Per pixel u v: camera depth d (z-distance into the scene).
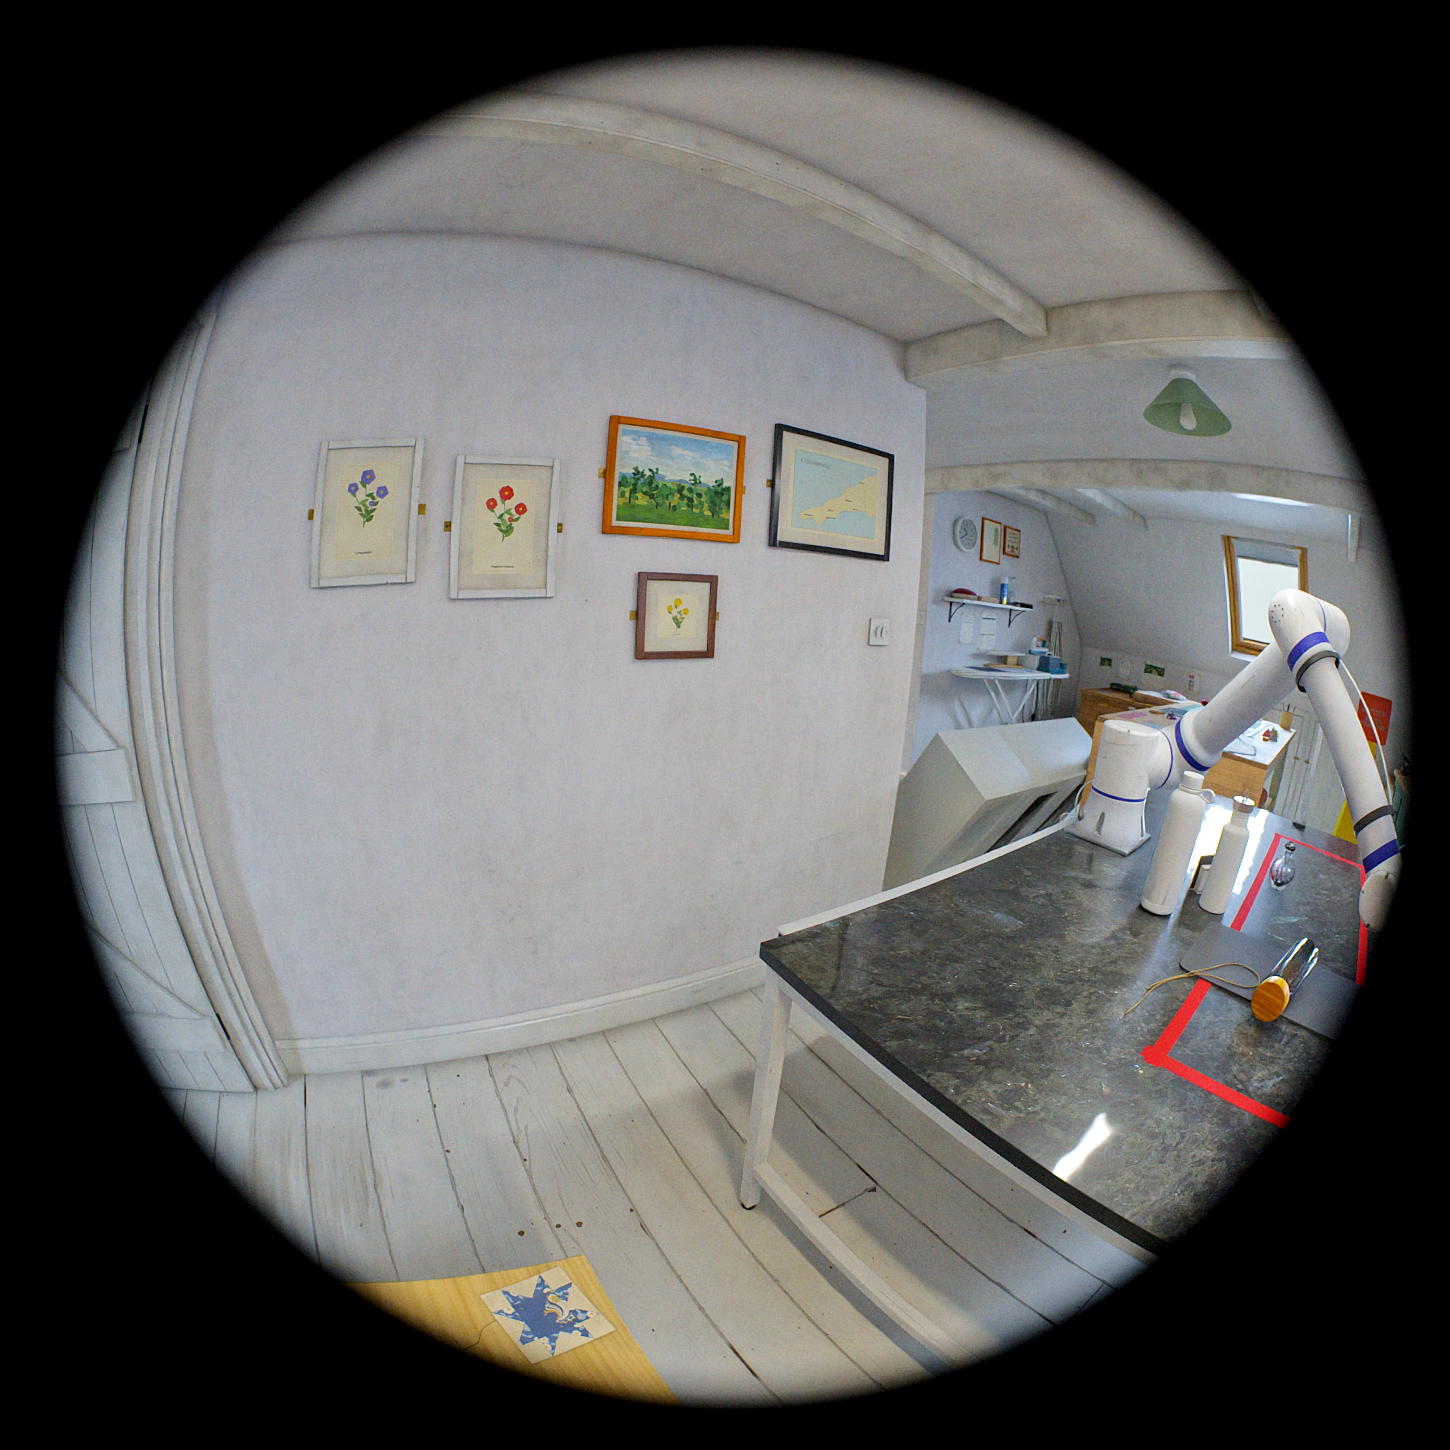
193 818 0.932
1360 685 2.529
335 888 1.195
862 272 1.233
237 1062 0.978
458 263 0.983
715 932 1.827
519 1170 1.085
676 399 1.369
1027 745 2.434
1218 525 3.073
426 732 1.256
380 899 1.263
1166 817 0.916
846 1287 0.811
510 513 1.232
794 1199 0.904
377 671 1.166
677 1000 1.792
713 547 1.526
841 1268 0.738
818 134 0.661
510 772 1.385
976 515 3.976
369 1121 1.097
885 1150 1.228
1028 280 1.073
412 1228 0.813
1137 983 0.724
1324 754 2.974
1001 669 4.113
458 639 1.251
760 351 1.446
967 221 0.882
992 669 4.056
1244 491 1.830
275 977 1.123
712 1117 1.353
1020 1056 0.612
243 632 0.970
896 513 1.821
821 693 1.822
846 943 0.893
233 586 0.932
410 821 1.274
